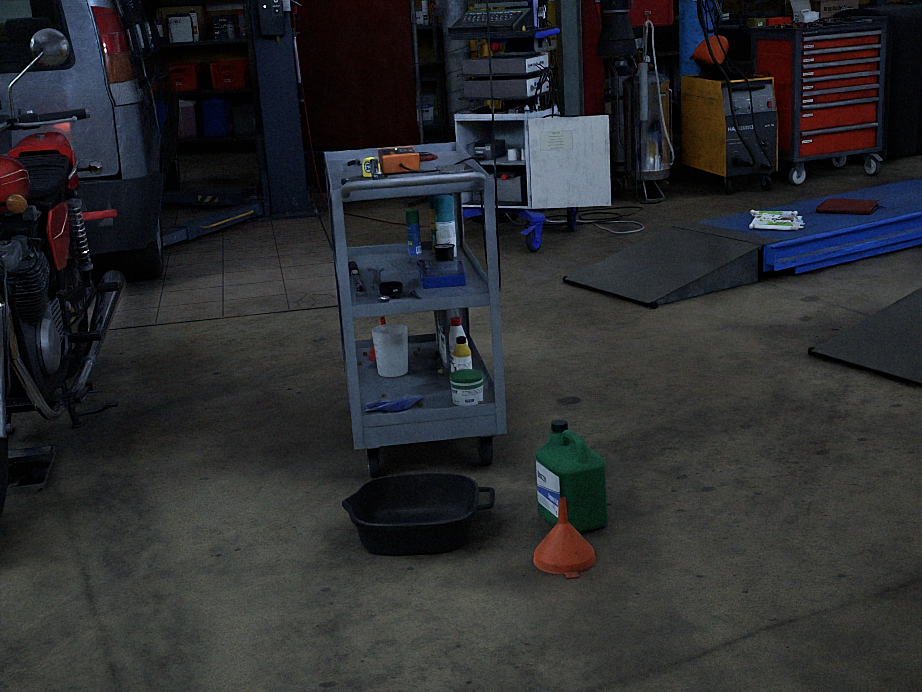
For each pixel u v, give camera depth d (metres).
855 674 2.600
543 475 3.358
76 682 2.750
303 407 4.425
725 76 7.625
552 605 2.955
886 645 2.700
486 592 3.035
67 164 4.647
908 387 4.254
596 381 4.509
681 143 8.425
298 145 7.928
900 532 3.213
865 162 8.185
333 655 2.795
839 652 2.684
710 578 3.036
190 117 11.153
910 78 8.509
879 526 3.253
